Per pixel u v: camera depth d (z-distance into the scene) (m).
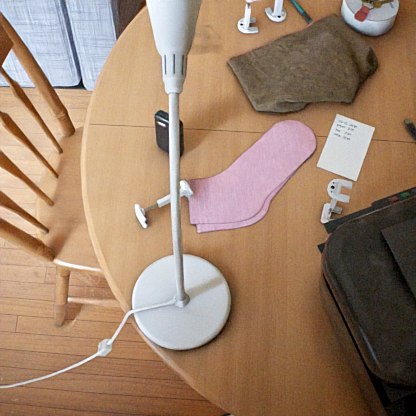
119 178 1.235
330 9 1.433
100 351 1.288
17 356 1.813
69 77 1.998
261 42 1.386
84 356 1.820
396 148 1.278
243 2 1.435
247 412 1.052
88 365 1.809
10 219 1.999
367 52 1.336
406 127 1.297
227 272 1.158
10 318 1.862
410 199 1.005
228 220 1.198
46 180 1.558
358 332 0.920
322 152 1.268
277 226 1.199
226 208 1.208
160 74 1.343
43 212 1.521
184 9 0.751
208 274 1.131
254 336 1.109
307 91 1.284
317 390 1.070
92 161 1.250
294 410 1.055
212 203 1.212
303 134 1.281
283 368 1.085
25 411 1.746
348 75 1.308
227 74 1.346
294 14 1.423
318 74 1.300
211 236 1.188
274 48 1.368
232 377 1.077
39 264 1.937
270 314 1.126
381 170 1.255
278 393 1.067
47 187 1.550
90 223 1.195
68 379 1.790
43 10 1.726
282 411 1.054
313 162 1.259
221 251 1.175
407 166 1.261
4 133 2.135
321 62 1.314
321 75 1.298
